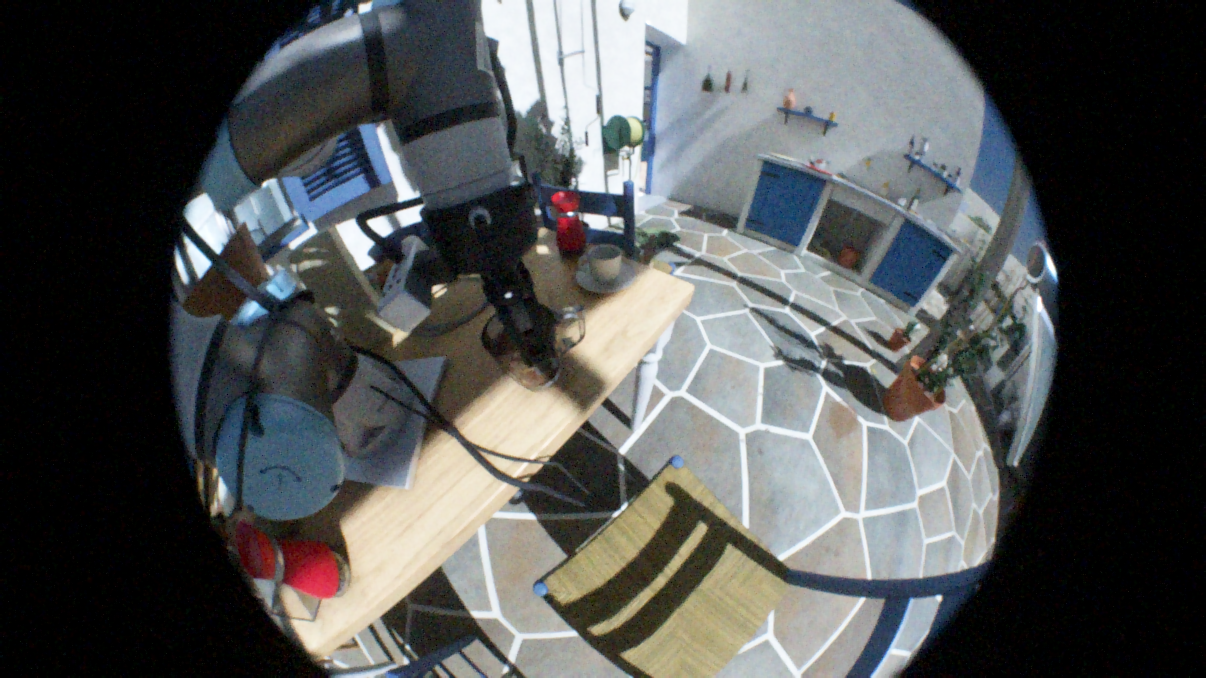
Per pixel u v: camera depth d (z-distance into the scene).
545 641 0.421
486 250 0.130
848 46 0.780
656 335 0.364
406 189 0.948
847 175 1.676
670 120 2.538
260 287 0.086
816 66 1.166
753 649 0.352
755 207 2.138
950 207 0.946
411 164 0.091
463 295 0.411
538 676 0.318
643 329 0.347
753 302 1.569
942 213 1.057
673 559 0.345
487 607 0.480
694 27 1.536
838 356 1.213
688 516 0.396
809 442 0.875
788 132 1.826
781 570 0.298
